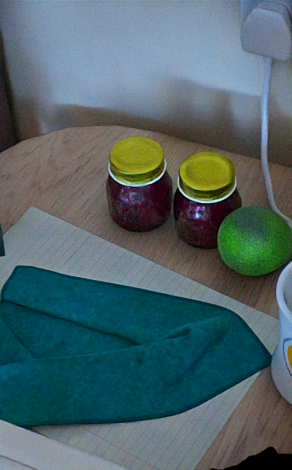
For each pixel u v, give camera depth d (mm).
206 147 1091
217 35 1003
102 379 884
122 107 1135
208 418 866
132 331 916
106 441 855
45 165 1083
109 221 1024
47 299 945
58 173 1074
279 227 920
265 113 978
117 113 1145
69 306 937
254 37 910
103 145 1100
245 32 910
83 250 999
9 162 1088
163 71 1069
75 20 1069
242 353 906
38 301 944
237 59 1014
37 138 1112
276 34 897
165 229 1014
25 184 1065
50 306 940
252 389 884
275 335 921
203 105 1080
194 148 1091
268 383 887
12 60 1155
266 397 878
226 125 1087
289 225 1000
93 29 1068
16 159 1091
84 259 991
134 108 1128
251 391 882
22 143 1108
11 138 1219
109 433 860
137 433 858
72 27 1078
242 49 927
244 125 1076
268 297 951
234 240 907
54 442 542
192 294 956
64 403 868
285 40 898
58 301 943
